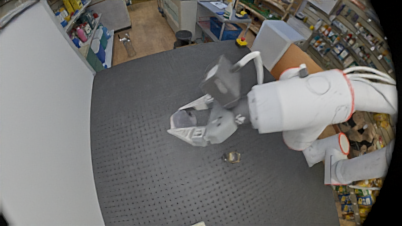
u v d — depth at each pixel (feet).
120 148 1.736
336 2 2.510
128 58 6.735
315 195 1.241
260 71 0.545
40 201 0.520
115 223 1.193
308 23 5.005
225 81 0.441
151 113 2.022
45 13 0.914
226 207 1.356
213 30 5.353
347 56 3.379
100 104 2.097
